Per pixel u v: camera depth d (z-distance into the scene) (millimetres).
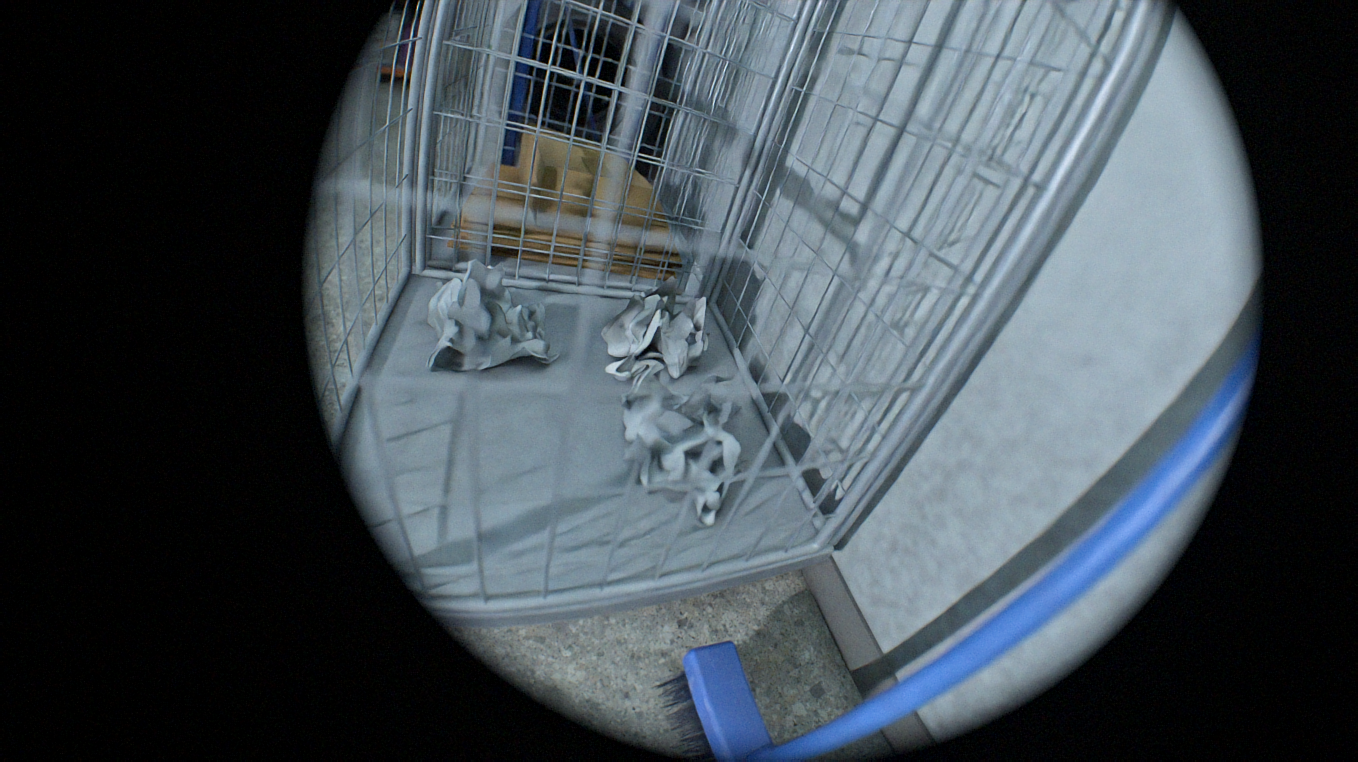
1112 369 329
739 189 804
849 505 458
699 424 544
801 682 484
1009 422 402
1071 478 343
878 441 546
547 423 515
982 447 422
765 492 555
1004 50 448
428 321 541
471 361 196
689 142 1413
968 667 217
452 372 515
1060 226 381
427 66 524
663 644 472
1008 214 430
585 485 464
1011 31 441
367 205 984
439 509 368
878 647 487
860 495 451
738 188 835
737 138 1064
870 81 644
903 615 468
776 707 447
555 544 393
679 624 501
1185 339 284
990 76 462
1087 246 358
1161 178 309
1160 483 177
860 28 680
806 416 684
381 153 1256
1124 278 329
